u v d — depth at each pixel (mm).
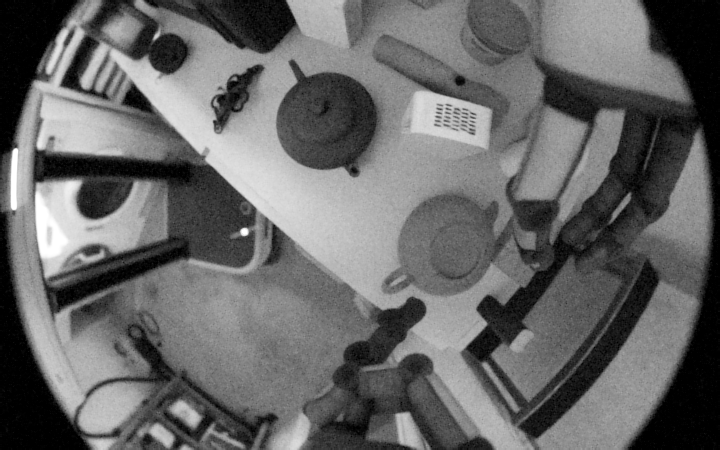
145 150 880
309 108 191
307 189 270
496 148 260
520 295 456
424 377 92
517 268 250
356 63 253
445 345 303
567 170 64
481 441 57
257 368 1275
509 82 249
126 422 726
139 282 1242
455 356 709
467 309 282
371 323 1216
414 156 264
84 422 481
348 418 88
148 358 1155
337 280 378
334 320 1219
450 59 249
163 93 259
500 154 259
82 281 377
